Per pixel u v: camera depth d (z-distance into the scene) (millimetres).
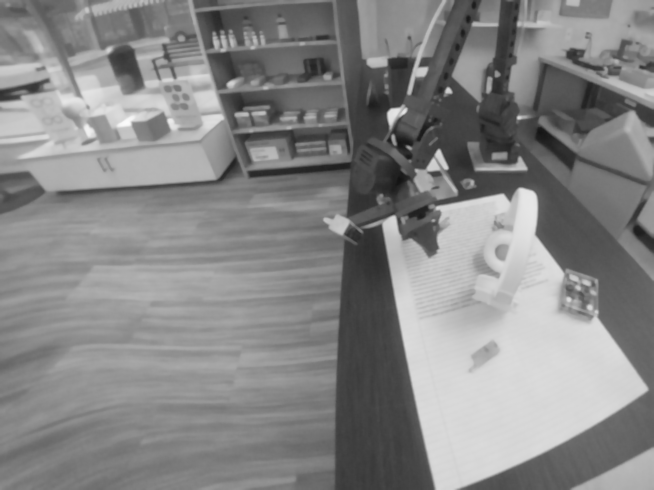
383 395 282
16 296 1048
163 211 1743
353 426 251
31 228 1437
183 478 616
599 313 362
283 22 1784
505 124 627
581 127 2225
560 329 347
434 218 412
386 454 227
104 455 649
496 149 694
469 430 248
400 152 425
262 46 1676
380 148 412
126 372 834
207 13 1627
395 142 460
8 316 974
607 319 353
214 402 813
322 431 784
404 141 454
